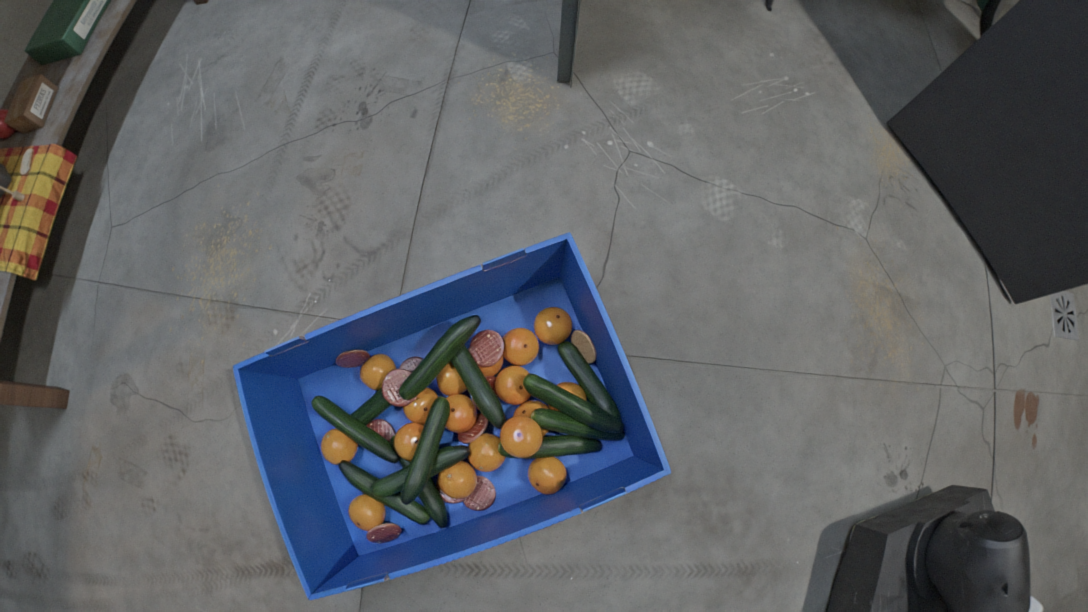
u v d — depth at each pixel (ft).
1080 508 2.656
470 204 3.226
